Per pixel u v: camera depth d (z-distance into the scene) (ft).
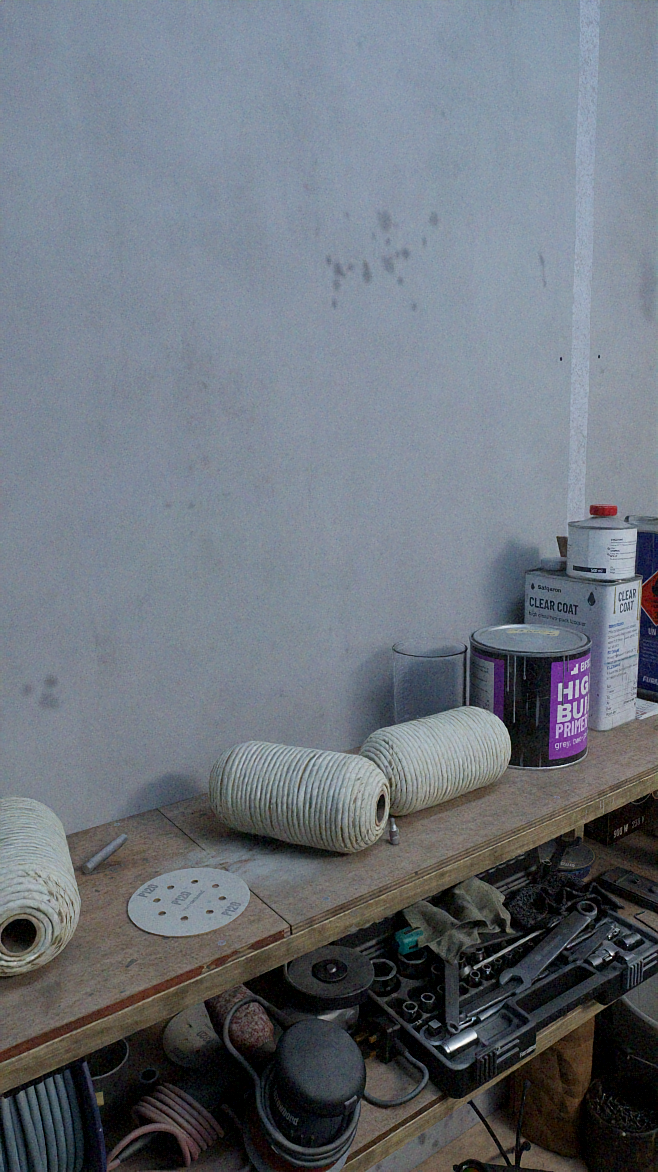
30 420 2.927
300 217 3.450
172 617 3.371
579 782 3.588
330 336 3.625
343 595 3.878
